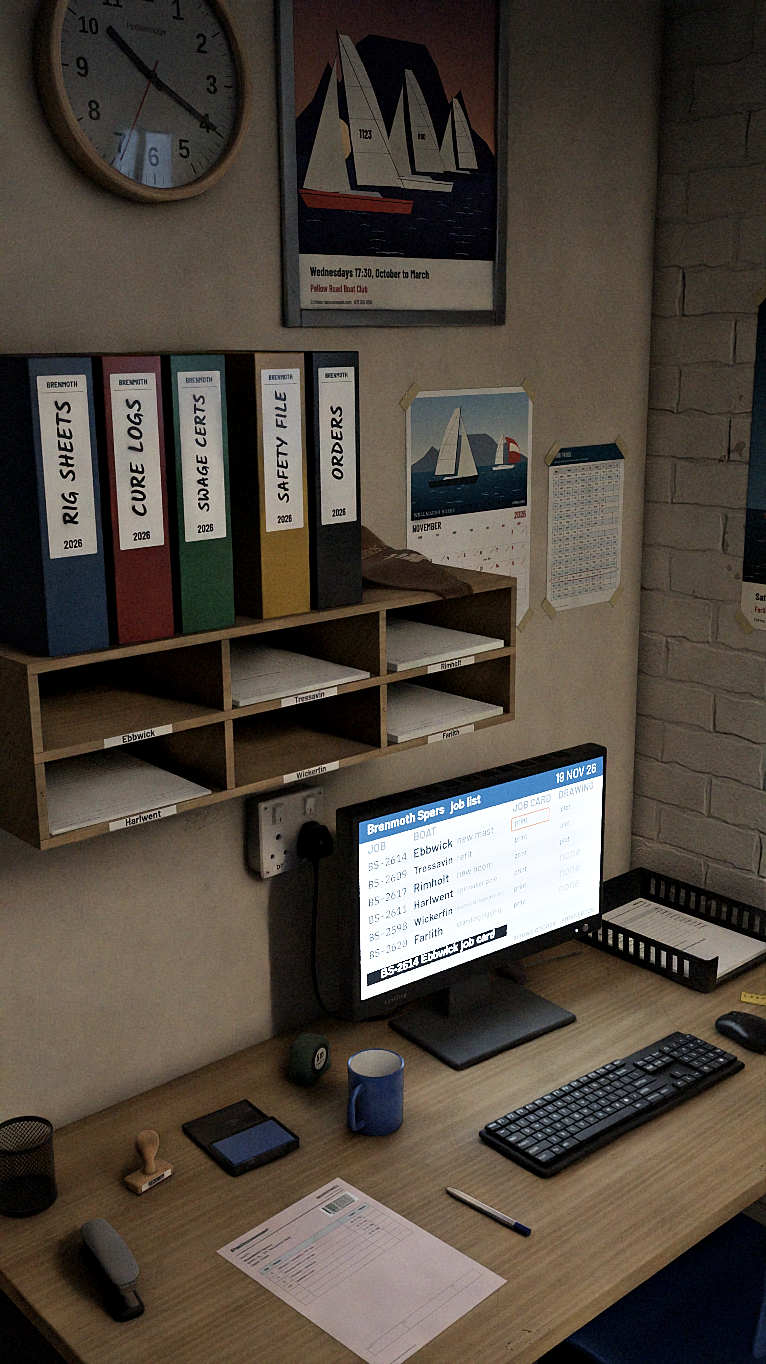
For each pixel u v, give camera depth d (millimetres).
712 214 2394
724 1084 2065
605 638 2609
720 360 2431
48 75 1647
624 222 2430
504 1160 1881
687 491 2532
